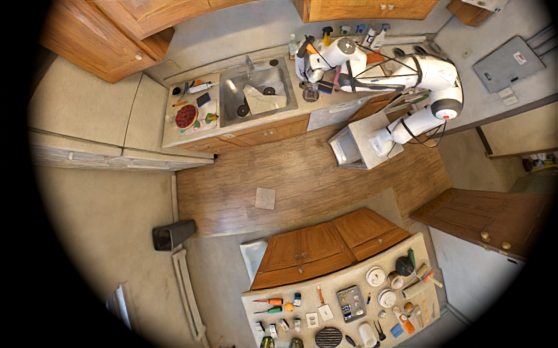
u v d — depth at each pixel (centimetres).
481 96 95.3
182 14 40.0
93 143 39.4
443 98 34.2
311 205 147.3
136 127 66.7
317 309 47.2
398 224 133.9
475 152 164.2
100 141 42.8
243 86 119.6
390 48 122.5
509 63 61.4
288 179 159.0
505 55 62.9
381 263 56.7
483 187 140.1
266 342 35.3
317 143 175.3
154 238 91.6
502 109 77.0
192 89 96.2
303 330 41.4
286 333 39.3
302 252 87.3
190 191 148.5
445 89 34.7
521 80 58.0
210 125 89.7
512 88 66.1
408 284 49.4
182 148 107.5
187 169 159.3
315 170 163.2
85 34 25.9
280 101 117.3
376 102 123.5
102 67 39.8
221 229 133.1
